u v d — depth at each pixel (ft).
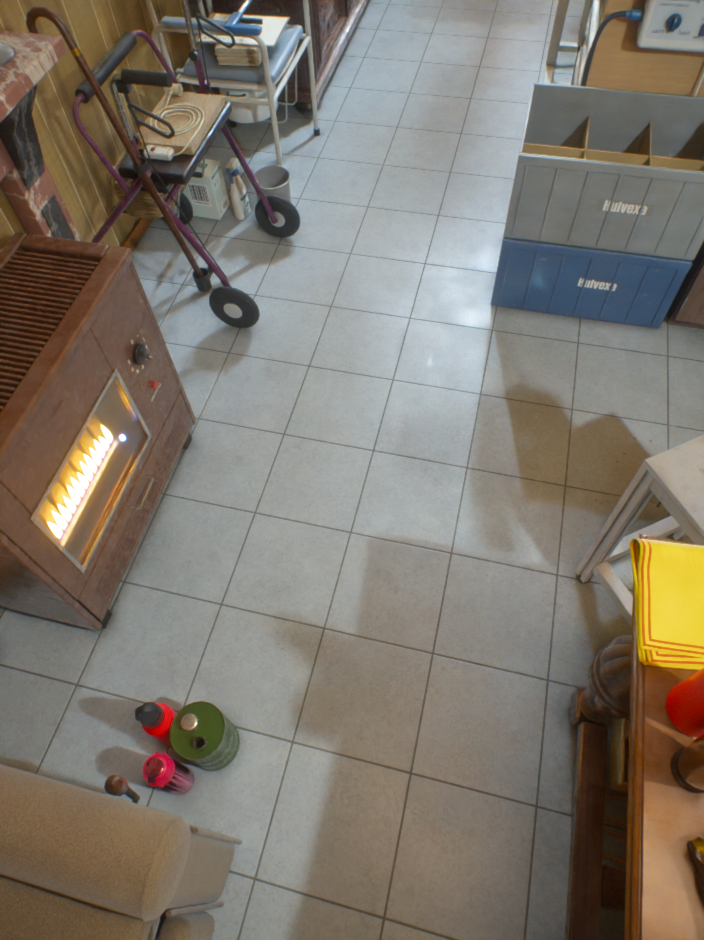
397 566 6.164
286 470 6.791
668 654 3.100
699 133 6.906
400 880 4.829
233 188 8.640
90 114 7.403
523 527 6.324
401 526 6.386
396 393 7.270
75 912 3.539
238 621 5.944
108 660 5.804
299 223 8.498
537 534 6.278
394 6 12.148
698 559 3.295
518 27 11.527
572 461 6.698
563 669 5.591
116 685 5.683
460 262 8.361
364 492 6.609
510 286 7.596
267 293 8.211
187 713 4.967
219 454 6.935
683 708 2.810
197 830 3.607
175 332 7.918
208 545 6.367
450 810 5.059
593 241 6.842
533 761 5.218
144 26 8.092
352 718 5.452
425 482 6.641
